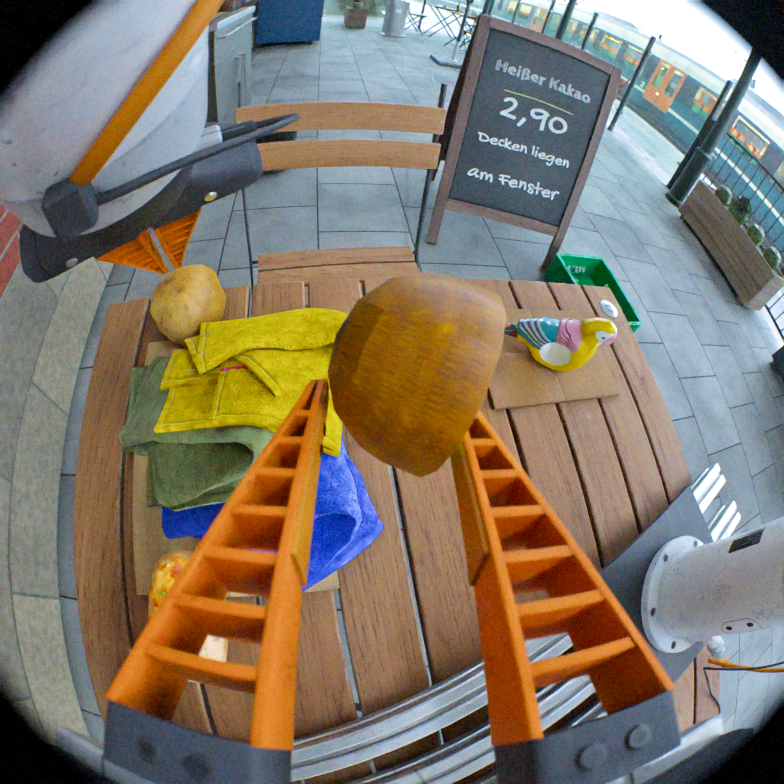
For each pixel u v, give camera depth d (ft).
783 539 0.488
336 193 5.475
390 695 0.794
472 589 0.968
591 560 1.048
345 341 0.299
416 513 1.052
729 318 6.257
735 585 0.581
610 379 1.386
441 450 0.284
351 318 0.310
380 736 0.669
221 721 0.668
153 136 0.204
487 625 0.195
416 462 0.295
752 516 3.957
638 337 5.108
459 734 0.748
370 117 1.976
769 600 0.452
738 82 4.120
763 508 4.062
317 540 0.902
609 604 0.167
